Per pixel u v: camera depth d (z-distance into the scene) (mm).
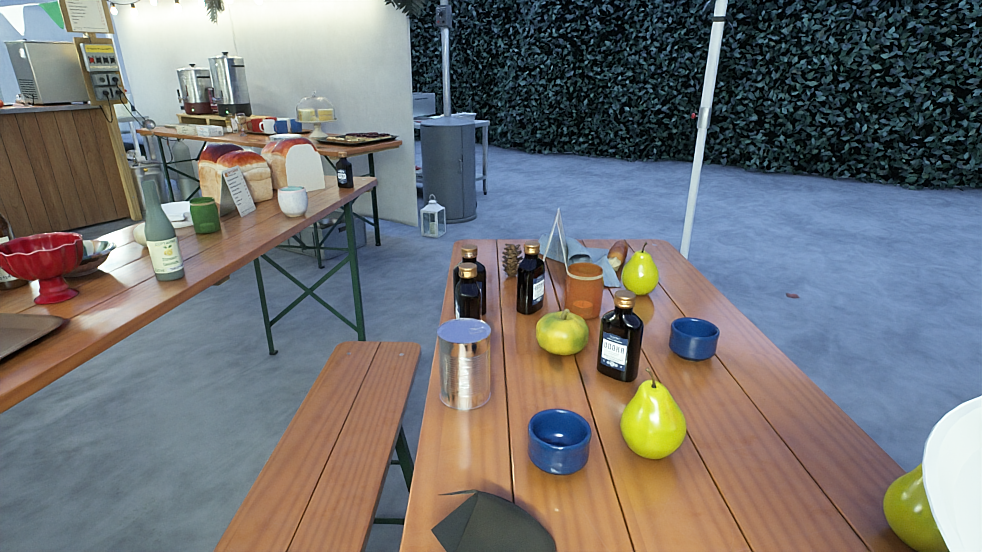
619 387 805
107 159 4301
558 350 870
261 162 1870
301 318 2749
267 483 1029
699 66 6276
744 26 5991
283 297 2997
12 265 1019
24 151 3843
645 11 6652
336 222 3462
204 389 2150
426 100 5209
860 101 5594
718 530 558
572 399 776
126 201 4483
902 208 4828
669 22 6367
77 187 4165
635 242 1458
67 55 3932
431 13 8397
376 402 1275
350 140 3227
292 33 3985
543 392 793
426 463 653
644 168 6701
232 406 2042
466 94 8371
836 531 556
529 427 636
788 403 766
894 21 5135
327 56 3877
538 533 525
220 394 2117
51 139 3963
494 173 6416
